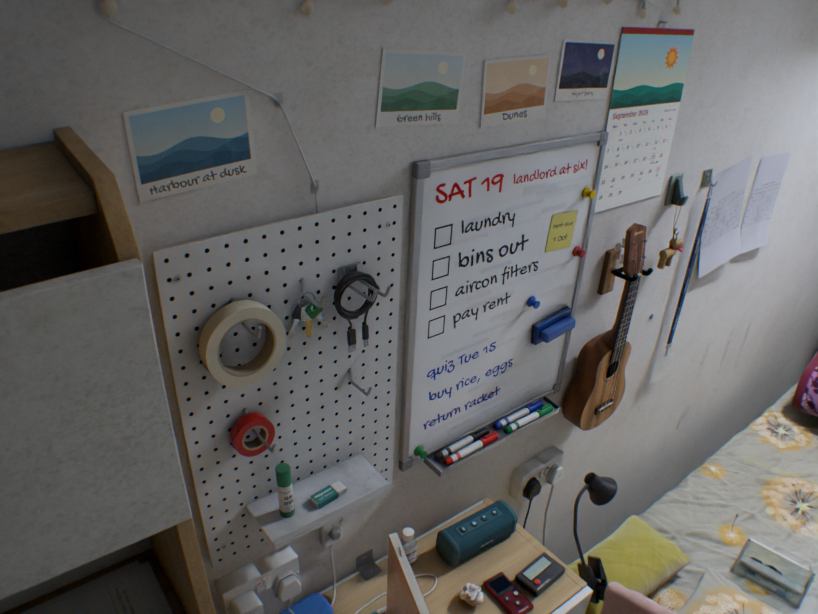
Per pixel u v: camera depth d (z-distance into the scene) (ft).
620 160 4.159
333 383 3.277
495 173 3.438
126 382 1.662
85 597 2.680
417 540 4.504
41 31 1.856
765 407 9.549
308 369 3.127
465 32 2.939
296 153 2.661
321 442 3.406
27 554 1.664
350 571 4.232
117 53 2.038
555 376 4.775
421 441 4.049
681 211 5.029
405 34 2.740
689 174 4.866
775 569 5.514
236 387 2.890
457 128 3.169
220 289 2.624
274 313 2.717
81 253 2.092
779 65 5.128
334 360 3.213
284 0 2.331
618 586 4.369
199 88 2.278
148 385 1.710
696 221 5.276
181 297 2.522
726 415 8.280
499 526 4.407
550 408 4.615
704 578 5.374
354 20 2.555
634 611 4.182
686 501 6.360
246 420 2.921
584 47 3.490
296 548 3.766
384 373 3.492
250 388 2.945
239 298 2.703
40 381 1.500
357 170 2.899
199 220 2.509
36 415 1.528
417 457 4.096
